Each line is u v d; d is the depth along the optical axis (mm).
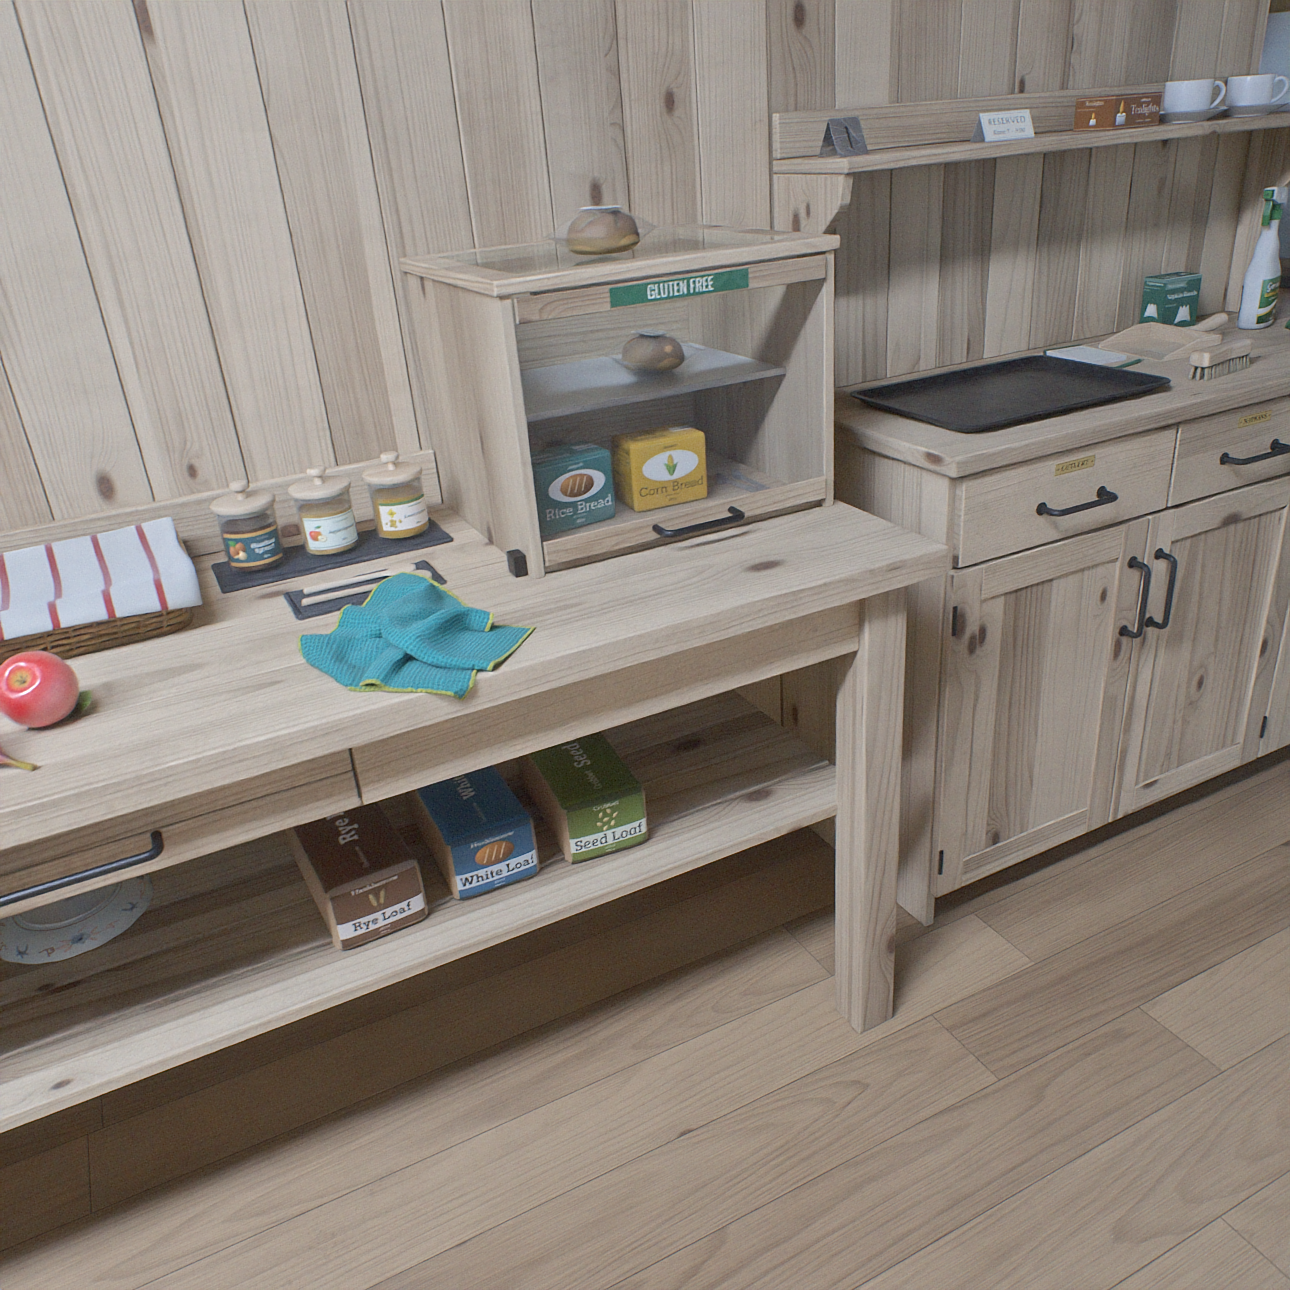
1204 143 2226
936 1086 1684
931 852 1935
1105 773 2053
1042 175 2072
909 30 1854
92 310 1458
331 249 1565
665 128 1724
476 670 1199
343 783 1210
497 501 1493
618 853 1582
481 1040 1837
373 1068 1798
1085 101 1958
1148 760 2112
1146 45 2093
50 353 1454
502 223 1662
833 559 1426
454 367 1511
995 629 1777
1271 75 2054
